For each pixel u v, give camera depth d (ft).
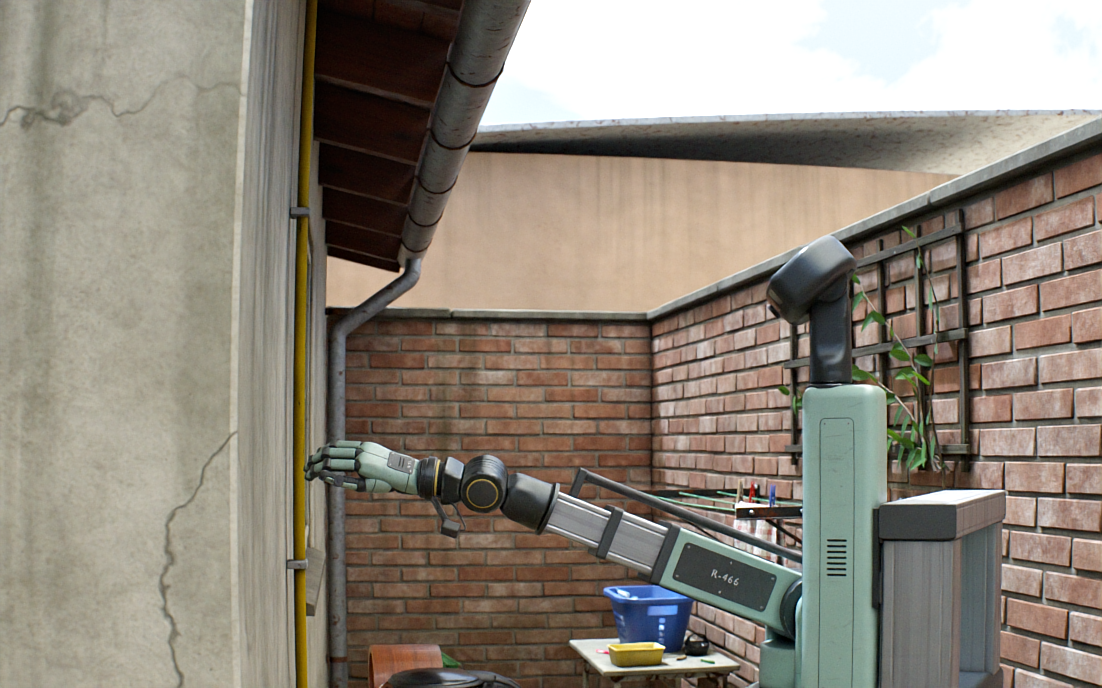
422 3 7.005
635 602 15.036
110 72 4.011
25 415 3.869
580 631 18.704
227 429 3.984
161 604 3.895
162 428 3.947
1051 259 8.059
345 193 14.806
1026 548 8.285
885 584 5.647
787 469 13.185
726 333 15.520
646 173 22.386
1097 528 7.409
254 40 4.269
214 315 4.008
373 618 18.198
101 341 3.935
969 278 9.244
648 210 22.333
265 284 5.285
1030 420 8.340
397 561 18.332
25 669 3.793
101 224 3.966
